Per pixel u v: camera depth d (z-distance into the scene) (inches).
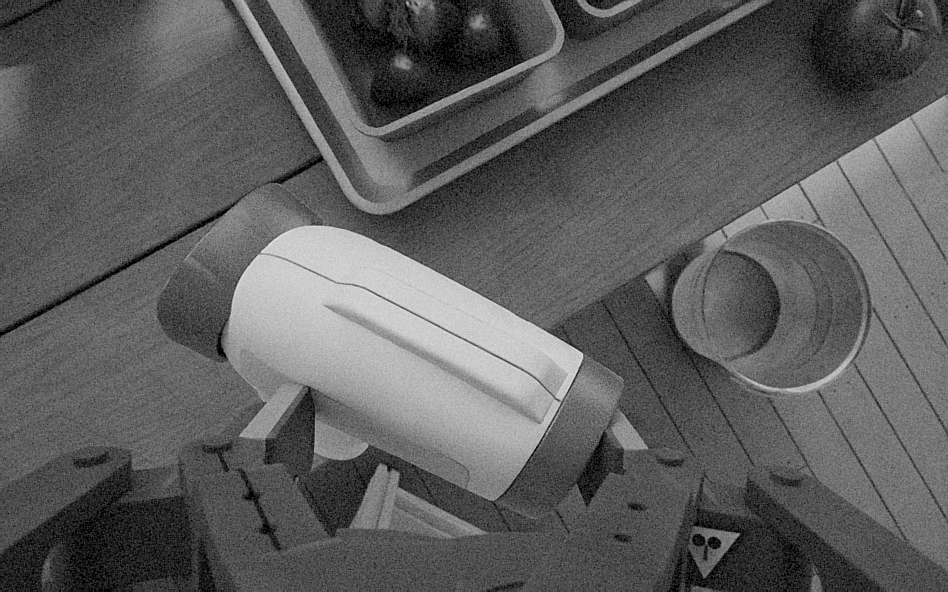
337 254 6.19
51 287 14.65
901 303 49.12
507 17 14.90
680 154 15.90
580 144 15.74
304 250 6.25
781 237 41.84
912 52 14.41
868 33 14.38
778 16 16.31
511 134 14.75
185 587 4.12
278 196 6.91
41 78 14.93
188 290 6.25
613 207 15.70
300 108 14.44
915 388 48.78
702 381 47.65
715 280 48.03
